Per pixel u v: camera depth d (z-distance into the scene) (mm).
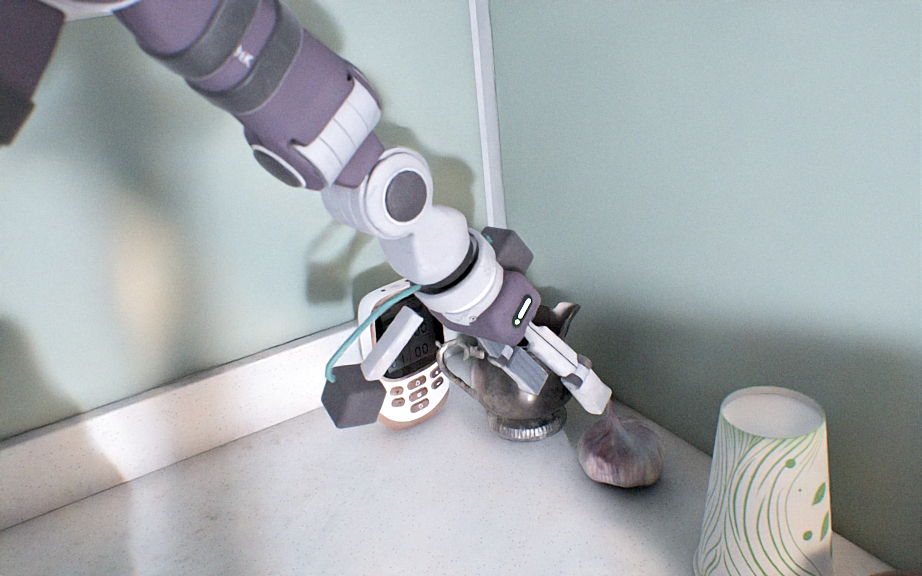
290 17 333
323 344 723
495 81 724
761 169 515
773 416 485
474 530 583
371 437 693
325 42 661
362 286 741
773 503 470
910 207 442
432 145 737
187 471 674
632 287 649
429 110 726
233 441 705
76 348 631
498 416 680
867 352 489
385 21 682
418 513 604
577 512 590
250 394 701
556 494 609
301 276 708
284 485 646
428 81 717
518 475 632
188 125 626
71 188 597
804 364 530
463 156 756
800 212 501
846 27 443
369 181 393
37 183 585
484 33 725
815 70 466
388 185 395
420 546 573
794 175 497
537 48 663
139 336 653
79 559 593
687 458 632
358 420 451
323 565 566
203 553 587
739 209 539
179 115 621
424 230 420
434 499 616
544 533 574
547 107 674
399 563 561
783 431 472
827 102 465
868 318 482
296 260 702
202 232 655
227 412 695
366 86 377
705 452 633
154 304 651
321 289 722
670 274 610
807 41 465
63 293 615
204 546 593
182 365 677
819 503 476
